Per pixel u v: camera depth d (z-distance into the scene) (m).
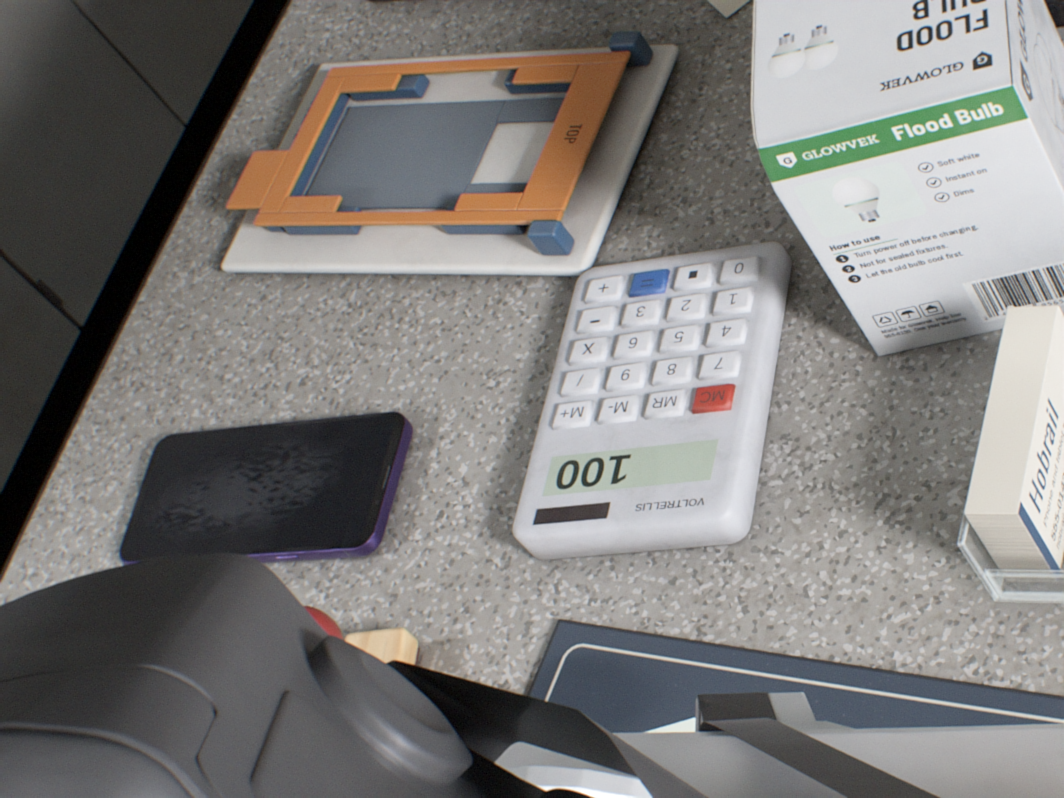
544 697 0.853
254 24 2.748
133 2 2.474
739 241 0.949
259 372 1.025
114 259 2.479
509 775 0.142
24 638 0.117
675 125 1.005
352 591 0.926
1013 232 0.817
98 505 1.020
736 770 0.227
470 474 0.936
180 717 0.101
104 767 0.093
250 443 0.987
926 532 0.830
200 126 2.673
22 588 1.010
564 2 1.086
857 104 0.774
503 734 0.152
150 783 0.093
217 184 1.117
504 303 0.985
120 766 0.093
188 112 2.572
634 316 0.926
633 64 1.020
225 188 1.113
